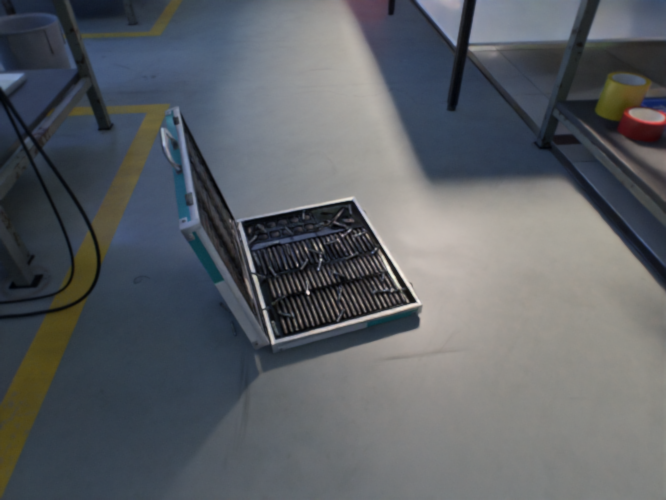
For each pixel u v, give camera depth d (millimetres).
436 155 1443
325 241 1092
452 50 1596
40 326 936
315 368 860
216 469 721
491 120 1624
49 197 865
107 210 1232
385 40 2285
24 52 1570
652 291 1004
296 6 2767
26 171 1381
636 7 1882
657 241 1130
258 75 1946
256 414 791
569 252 1100
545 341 904
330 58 2097
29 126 1169
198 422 780
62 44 1672
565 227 1172
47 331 926
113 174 1367
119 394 820
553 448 745
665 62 2045
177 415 790
